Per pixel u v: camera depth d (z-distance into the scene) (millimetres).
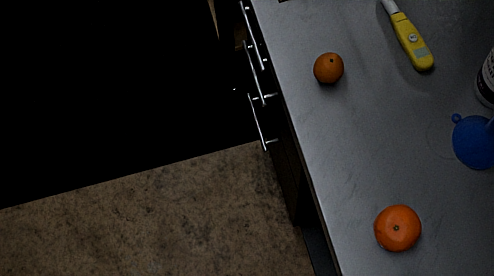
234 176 1837
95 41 2055
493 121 802
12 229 1790
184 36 2045
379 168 880
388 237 796
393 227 797
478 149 849
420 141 894
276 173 1835
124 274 1724
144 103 1946
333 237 841
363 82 939
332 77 906
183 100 1945
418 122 907
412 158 884
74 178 1849
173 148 1878
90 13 2106
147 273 1723
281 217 1779
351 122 912
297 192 1378
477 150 851
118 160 1869
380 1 992
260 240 1753
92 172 1855
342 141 899
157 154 1872
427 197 858
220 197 1811
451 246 826
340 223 849
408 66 948
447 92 926
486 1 997
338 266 826
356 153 891
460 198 854
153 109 1936
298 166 1251
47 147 1897
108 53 2031
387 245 799
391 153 888
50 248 1763
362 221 848
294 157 1276
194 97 1947
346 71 948
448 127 902
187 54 2015
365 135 902
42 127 1927
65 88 1983
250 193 1813
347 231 843
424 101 921
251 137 1882
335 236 841
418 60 928
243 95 1943
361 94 930
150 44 2038
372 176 875
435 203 853
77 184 1841
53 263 1742
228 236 1761
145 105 1943
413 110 916
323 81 917
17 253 1758
